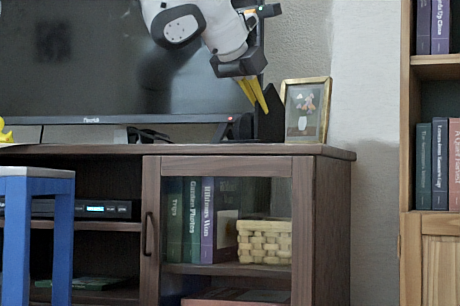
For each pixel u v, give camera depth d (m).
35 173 1.431
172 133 2.238
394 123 2.049
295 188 1.660
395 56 2.057
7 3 2.146
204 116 1.959
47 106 2.096
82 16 2.076
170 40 1.602
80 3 2.079
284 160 1.670
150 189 1.761
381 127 2.059
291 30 2.145
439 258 1.688
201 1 1.592
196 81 1.971
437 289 1.686
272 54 2.158
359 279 2.059
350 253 2.069
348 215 2.025
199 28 1.601
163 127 2.247
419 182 1.786
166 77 1.996
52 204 1.925
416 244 1.702
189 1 1.591
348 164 2.026
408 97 1.740
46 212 1.953
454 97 1.986
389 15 2.066
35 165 2.246
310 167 1.652
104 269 2.258
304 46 2.132
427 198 1.779
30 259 2.225
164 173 1.753
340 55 2.101
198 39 1.974
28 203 1.389
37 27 2.115
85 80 2.065
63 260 1.716
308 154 1.663
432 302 1.688
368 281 2.052
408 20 1.747
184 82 1.980
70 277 1.730
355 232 2.067
